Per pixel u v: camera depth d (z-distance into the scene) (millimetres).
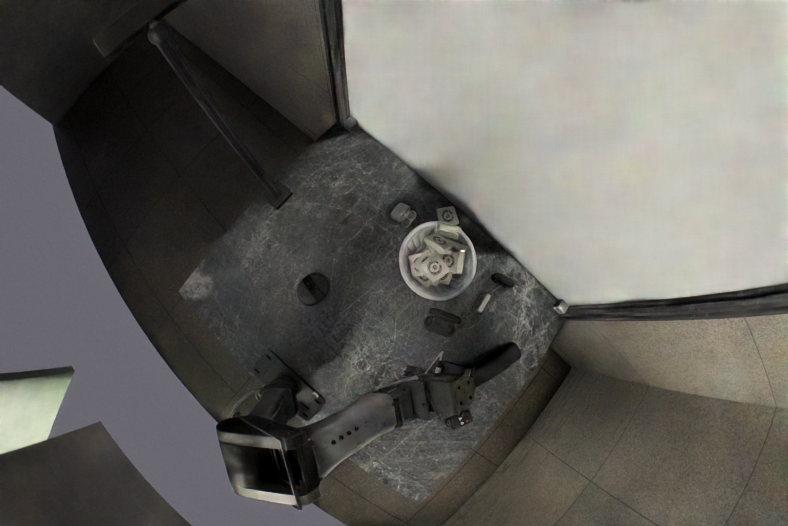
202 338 1334
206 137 1554
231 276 666
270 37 916
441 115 509
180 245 1413
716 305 285
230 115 1599
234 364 1330
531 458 1212
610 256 458
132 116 1529
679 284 357
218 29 1157
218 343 1341
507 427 1407
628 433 846
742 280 242
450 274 682
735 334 405
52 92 1198
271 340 649
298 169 738
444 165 644
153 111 1553
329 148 758
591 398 1190
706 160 208
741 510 242
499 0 254
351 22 439
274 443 244
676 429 658
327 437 291
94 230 1345
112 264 1328
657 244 350
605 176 348
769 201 159
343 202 733
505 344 704
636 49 192
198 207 1467
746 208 192
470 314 710
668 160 251
